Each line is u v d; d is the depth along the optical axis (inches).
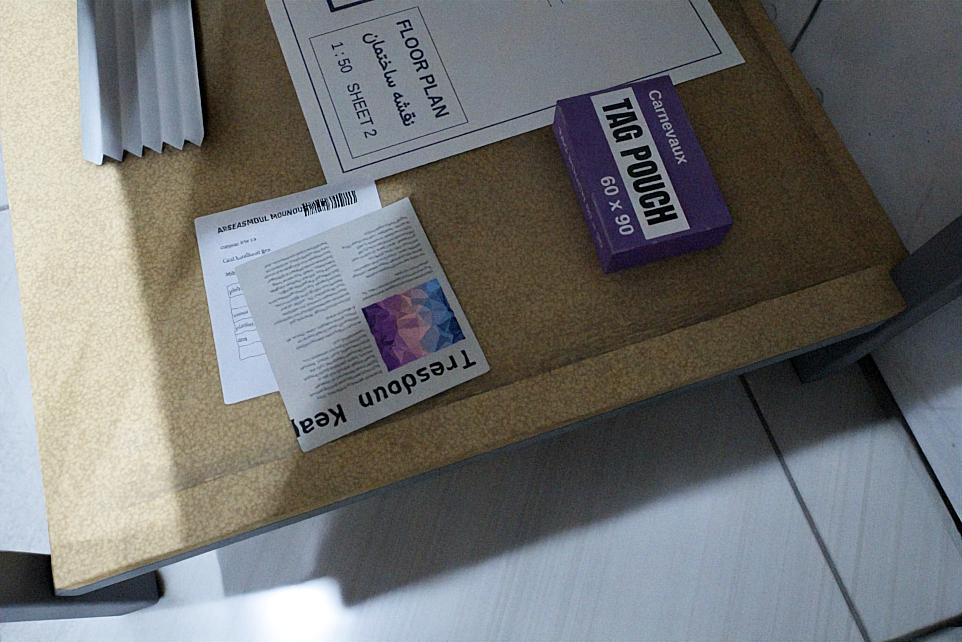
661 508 22.39
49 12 20.85
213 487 16.17
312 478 16.22
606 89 18.35
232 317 17.52
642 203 17.20
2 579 14.54
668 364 17.10
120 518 15.95
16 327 24.57
